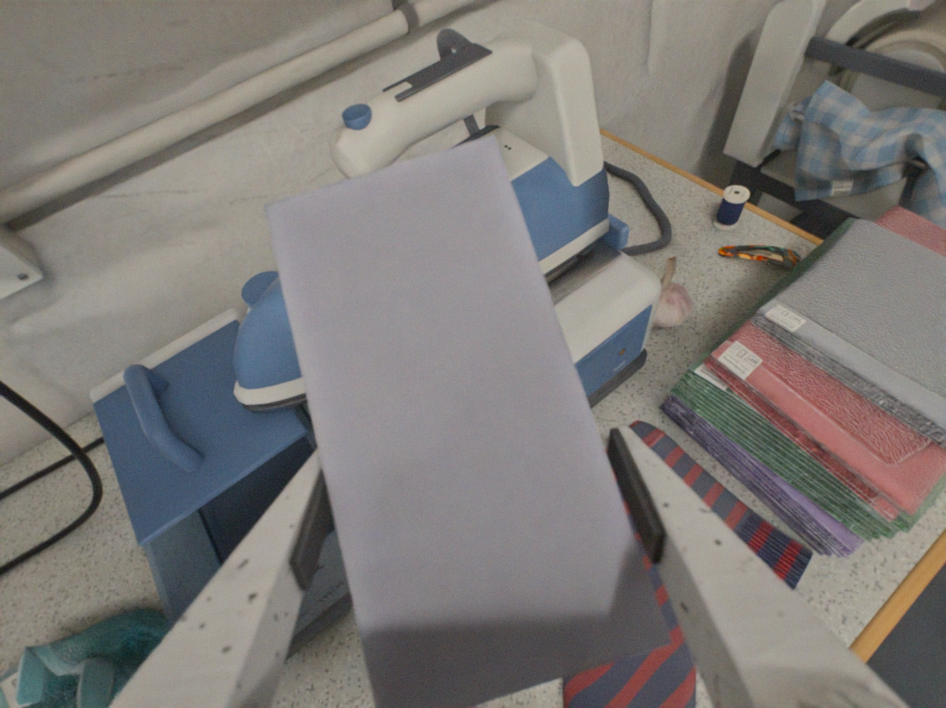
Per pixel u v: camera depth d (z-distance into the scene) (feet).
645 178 2.075
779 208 5.185
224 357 1.216
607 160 2.174
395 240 0.377
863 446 1.015
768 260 1.704
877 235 1.275
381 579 0.328
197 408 1.140
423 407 0.350
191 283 1.685
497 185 0.382
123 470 1.071
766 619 0.242
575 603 0.318
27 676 1.085
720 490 1.301
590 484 0.333
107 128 1.290
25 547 1.487
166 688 0.228
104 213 1.401
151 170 1.409
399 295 0.368
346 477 0.343
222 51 1.339
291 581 0.299
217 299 1.783
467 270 0.369
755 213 1.886
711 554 0.277
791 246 1.769
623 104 2.549
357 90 1.633
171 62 1.288
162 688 0.228
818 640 0.231
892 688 3.282
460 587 0.324
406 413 0.350
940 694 3.238
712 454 1.374
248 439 1.076
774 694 0.212
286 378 1.025
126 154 1.281
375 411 0.351
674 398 1.380
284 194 1.699
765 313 1.156
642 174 2.092
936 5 2.166
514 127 1.112
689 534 0.290
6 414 1.576
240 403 1.132
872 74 2.313
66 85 1.190
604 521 0.328
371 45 1.493
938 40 2.120
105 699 1.023
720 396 1.214
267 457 1.050
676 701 1.067
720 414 1.241
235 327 1.269
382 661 0.318
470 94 0.891
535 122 1.041
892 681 3.302
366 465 0.344
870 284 1.184
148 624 1.215
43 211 1.311
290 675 1.209
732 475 1.344
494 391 0.350
